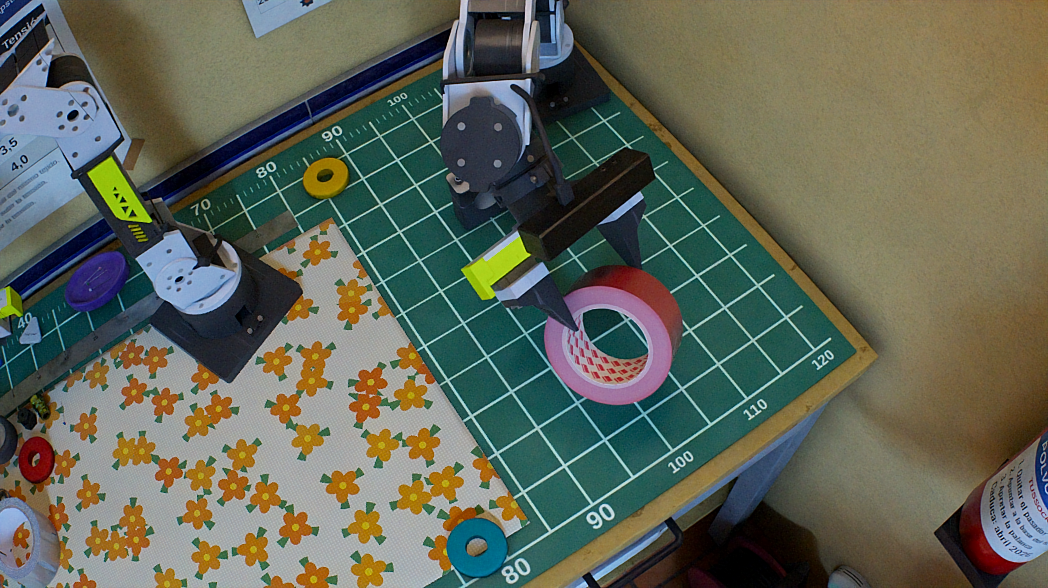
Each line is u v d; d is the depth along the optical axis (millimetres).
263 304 949
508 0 683
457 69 687
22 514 817
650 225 993
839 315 923
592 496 836
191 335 934
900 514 1058
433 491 846
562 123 1078
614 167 679
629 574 882
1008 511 632
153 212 815
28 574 756
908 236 778
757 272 953
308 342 939
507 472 854
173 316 948
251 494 852
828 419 1123
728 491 1459
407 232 1007
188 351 924
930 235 746
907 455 975
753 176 984
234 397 909
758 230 985
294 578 806
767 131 907
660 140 1056
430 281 971
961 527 733
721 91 946
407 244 998
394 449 871
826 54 746
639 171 678
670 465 848
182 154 1044
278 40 1002
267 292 957
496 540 806
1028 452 616
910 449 962
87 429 896
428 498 843
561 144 1060
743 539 1429
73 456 880
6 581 795
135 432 893
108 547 824
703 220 992
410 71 1167
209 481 861
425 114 1099
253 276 969
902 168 735
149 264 792
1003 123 584
